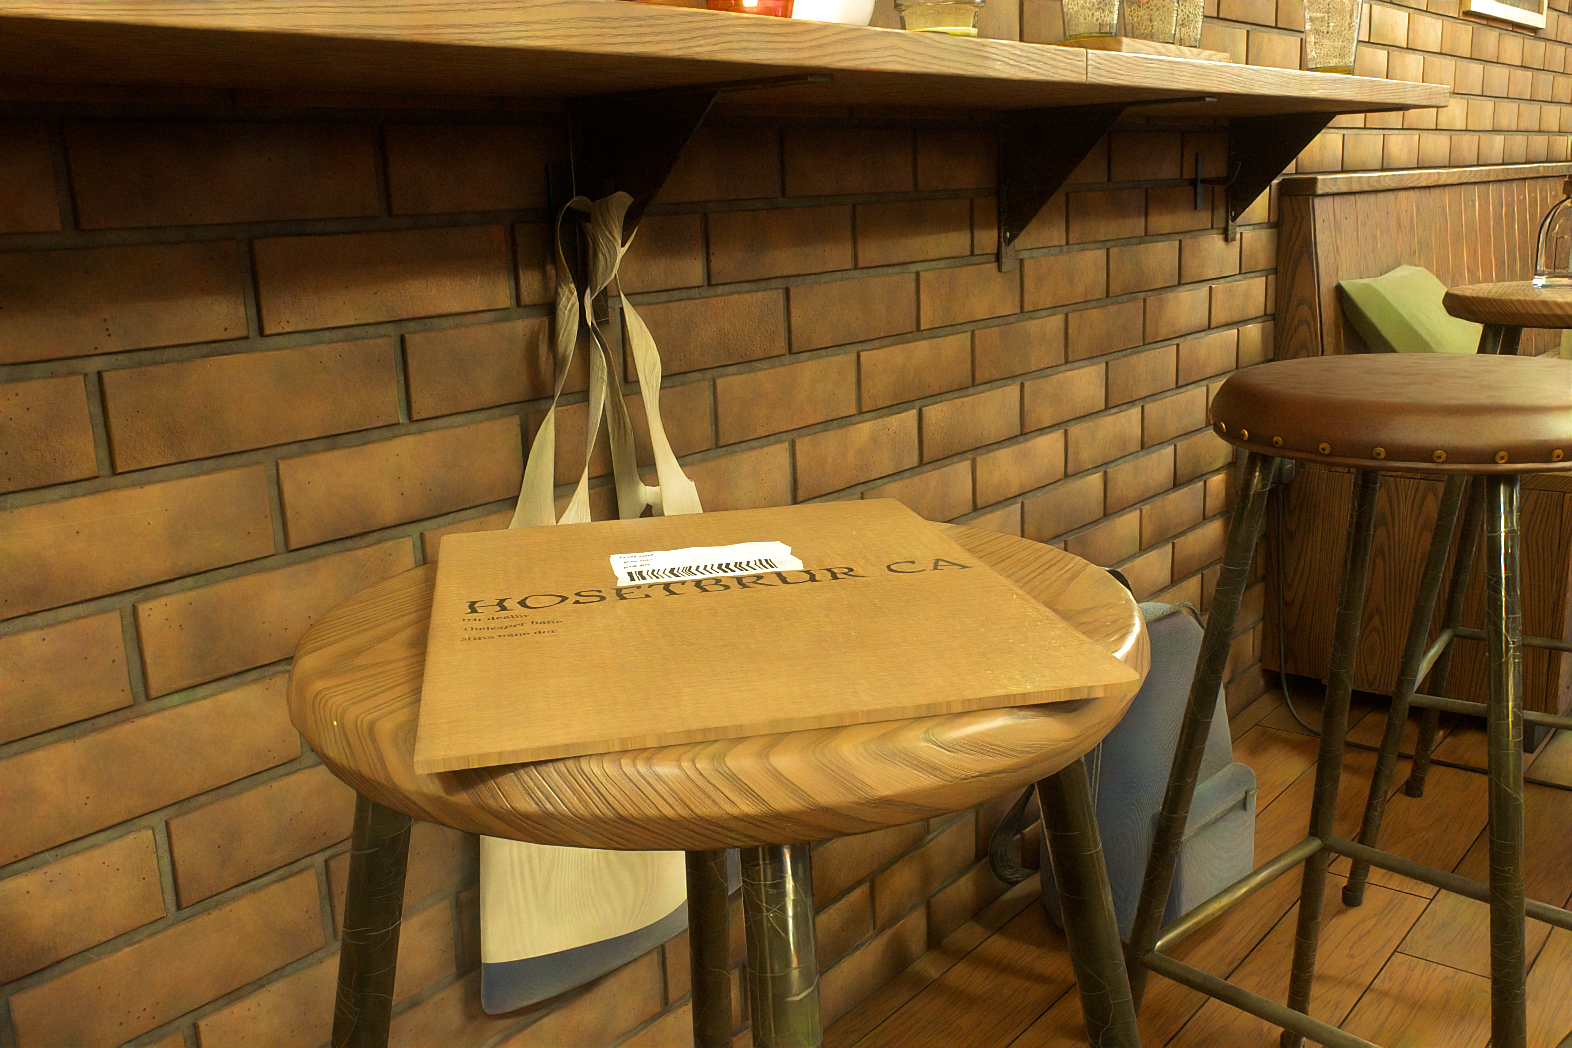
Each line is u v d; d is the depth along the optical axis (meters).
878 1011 1.623
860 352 1.490
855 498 1.511
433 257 1.061
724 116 1.295
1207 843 1.682
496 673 0.461
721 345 1.320
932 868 1.720
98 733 0.906
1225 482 2.291
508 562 0.602
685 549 0.612
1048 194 1.634
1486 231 3.110
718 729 0.408
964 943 1.760
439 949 1.141
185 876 0.963
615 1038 1.315
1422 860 1.923
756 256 1.343
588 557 0.605
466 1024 1.172
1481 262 3.081
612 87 1.044
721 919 0.743
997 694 0.424
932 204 1.560
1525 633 2.224
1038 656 0.457
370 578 1.050
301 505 0.999
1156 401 2.060
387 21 0.689
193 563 0.942
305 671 0.485
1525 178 3.382
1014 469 1.764
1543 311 1.589
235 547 0.964
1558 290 1.694
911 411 1.575
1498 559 0.969
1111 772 1.641
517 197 1.116
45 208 0.844
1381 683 2.383
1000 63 1.117
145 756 0.931
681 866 1.221
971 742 0.414
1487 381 1.027
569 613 0.525
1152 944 1.197
